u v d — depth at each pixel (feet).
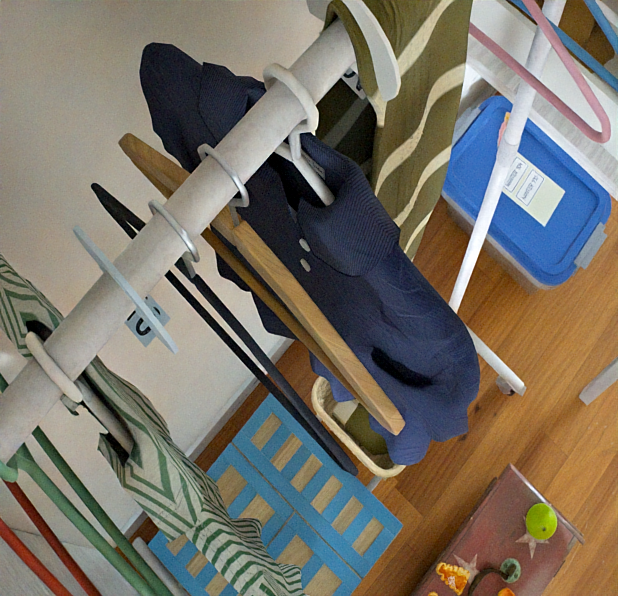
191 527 1.425
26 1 1.967
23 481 3.757
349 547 5.368
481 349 5.785
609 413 5.896
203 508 1.526
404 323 1.766
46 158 2.461
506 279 6.293
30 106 2.244
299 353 6.215
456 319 1.622
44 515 4.252
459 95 2.161
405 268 1.597
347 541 5.382
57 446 3.857
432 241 6.432
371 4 1.460
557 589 5.513
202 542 1.472
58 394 1.328
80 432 3.995
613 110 3.403
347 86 1.852
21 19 1.994
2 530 1.475
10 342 2.926
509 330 6.162
